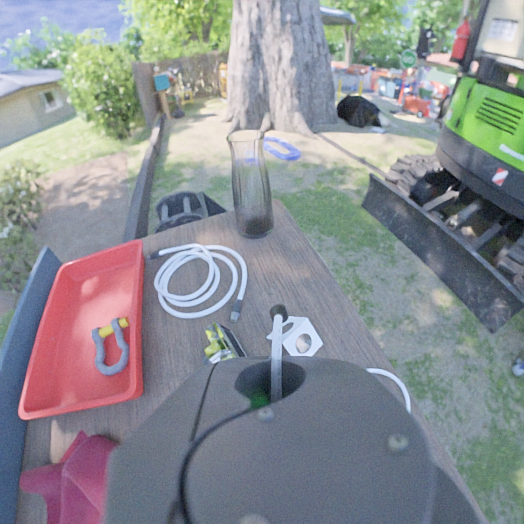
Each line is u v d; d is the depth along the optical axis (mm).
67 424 220
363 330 342
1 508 120
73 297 367
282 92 3140
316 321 355
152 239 485
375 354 315
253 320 356
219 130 3706
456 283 1365
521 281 1091
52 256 388
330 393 59
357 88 7780
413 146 3328
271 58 2872
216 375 71
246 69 2998
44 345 266
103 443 200
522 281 1086
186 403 50
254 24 2547
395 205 1708
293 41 2644
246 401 55
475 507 162
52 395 240
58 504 150
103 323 335
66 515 138
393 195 1672
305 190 2204
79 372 272
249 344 329
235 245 468
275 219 524
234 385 66
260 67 2986
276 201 574
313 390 62
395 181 1827
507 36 1001
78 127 6323
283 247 464
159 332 335
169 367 298
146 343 321
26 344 259
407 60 4091
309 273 419
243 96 3279
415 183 1701
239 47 2862
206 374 72
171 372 293
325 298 383
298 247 464
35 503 144
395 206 1711
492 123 1100
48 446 194
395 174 1839
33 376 224
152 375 287
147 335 330
